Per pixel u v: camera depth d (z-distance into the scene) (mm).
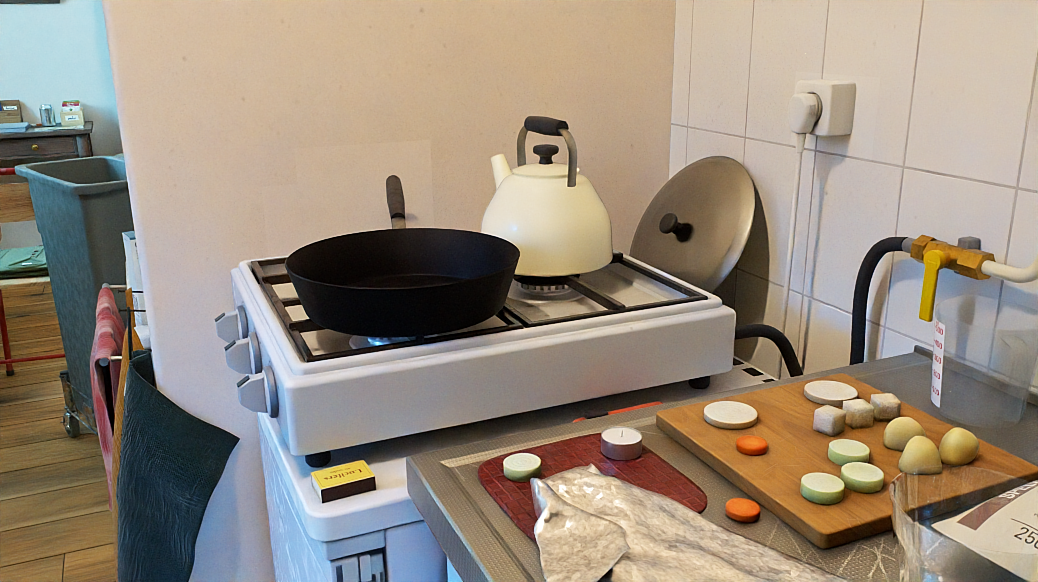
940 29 976
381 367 885
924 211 1027
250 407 917
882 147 1073
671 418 863
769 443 811
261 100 1213
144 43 1137
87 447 2779
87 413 2612
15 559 2205
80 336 2545
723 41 1327
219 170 1216
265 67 1204
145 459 1269
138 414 1255
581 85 1400
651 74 1445
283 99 1225
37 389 3221
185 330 1255
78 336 2558
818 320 1215
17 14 4594
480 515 722
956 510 727
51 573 2148
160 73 1154
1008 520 631
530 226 1106
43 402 3110
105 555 2217
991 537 627
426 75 1296
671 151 1492
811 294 1221
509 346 937
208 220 1228
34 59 4678
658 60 1444
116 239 2344
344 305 893
